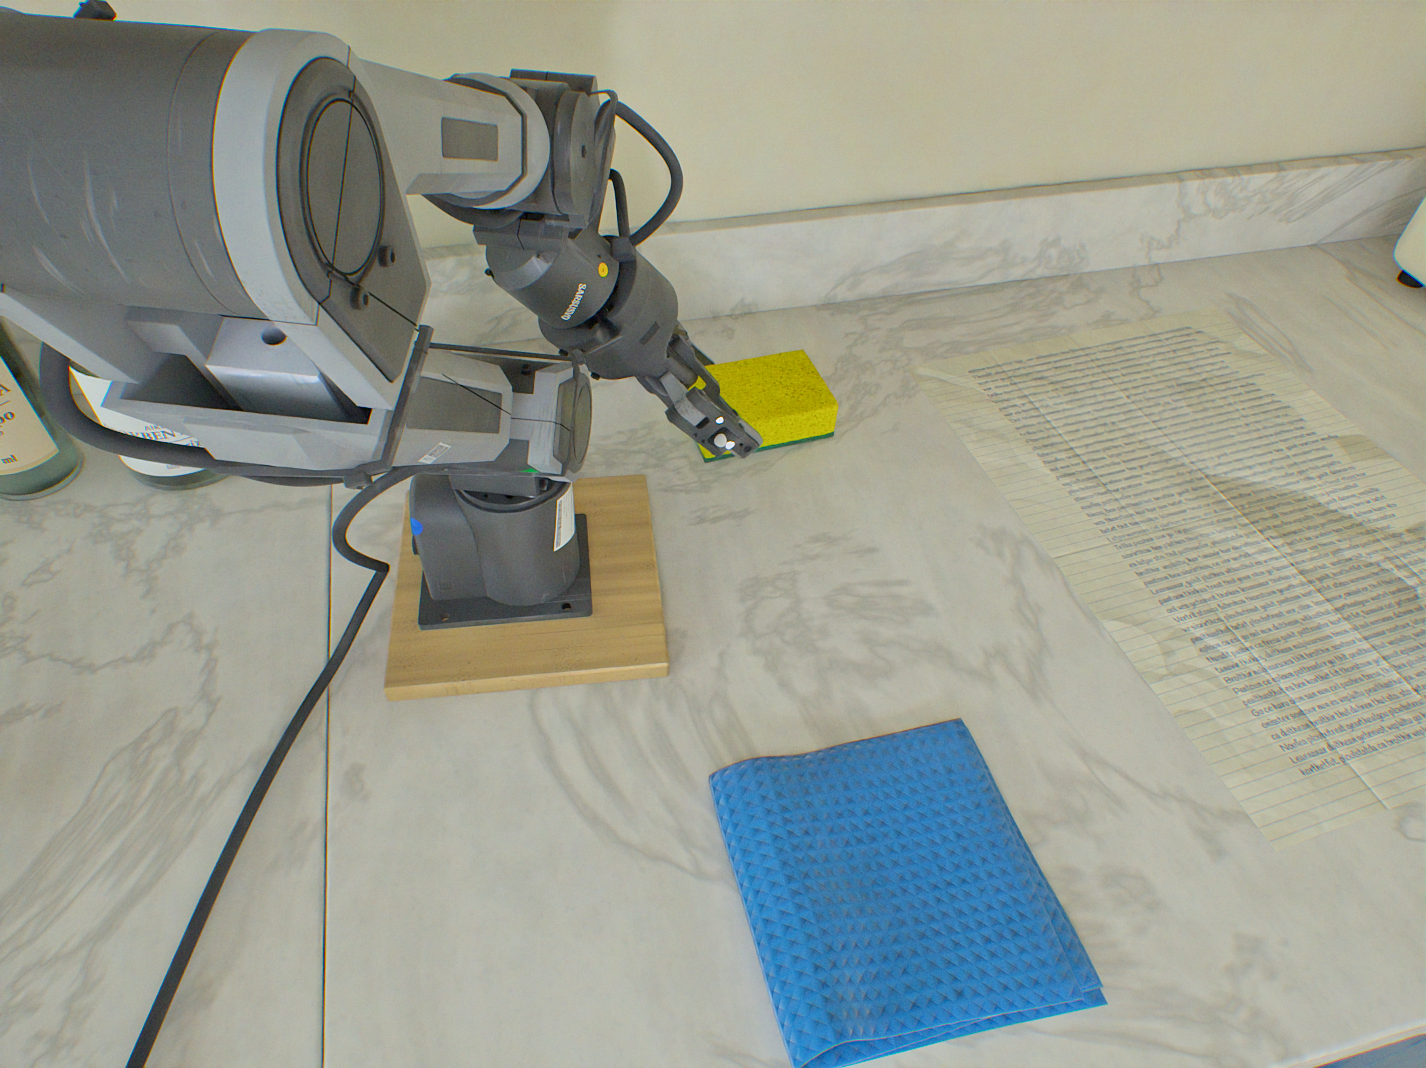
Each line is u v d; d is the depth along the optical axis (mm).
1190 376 762
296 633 567
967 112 740
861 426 709
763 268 773
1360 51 787
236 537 616
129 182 185
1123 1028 434
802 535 633
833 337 783
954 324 801
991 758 525
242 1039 419
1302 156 851
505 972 442
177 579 592
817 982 422
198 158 183
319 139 197
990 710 546
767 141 716
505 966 443
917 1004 430
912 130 739
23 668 545
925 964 442
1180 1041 431
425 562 539
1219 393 749
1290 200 859
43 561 598
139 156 184
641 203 728
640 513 624
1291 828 502
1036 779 517
